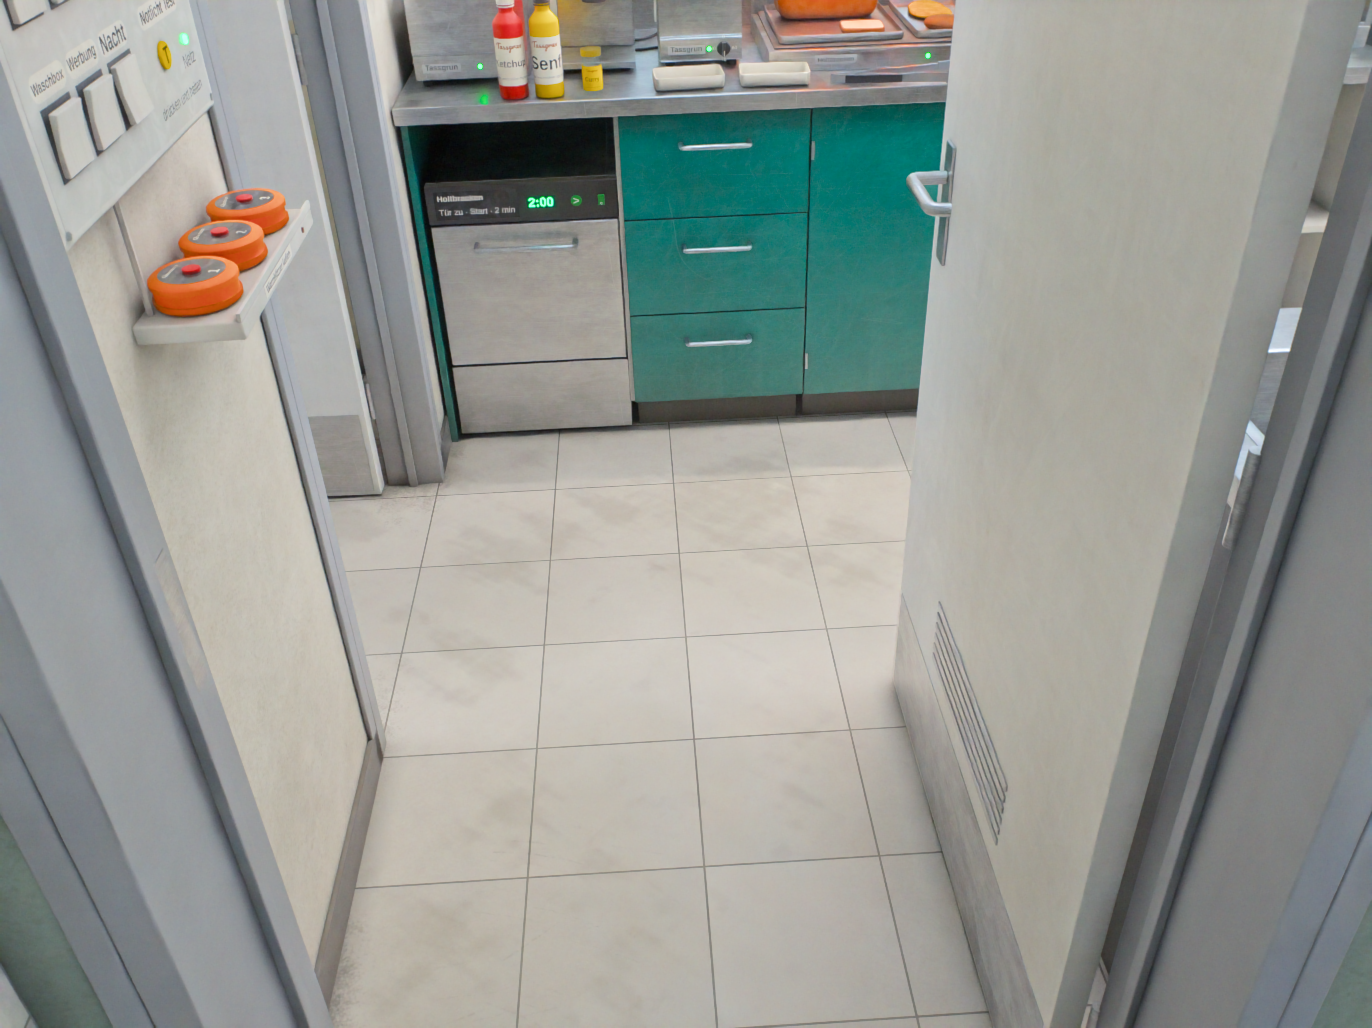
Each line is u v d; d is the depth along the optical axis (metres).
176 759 0.979
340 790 1.967
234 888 1.092
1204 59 0.941
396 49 2.775
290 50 2.386
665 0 2.782
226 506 1.513
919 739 2.134
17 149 0.779
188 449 1.399
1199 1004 1.163
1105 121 1.145
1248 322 0.930
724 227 2.871
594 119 3.228
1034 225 1.367
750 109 2.694
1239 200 0.898
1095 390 1.207
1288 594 0.958
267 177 2.513
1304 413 0.898
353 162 2.541
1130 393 1.120
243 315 1.269
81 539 0.837
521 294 2.972
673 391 3.119
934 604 1.966
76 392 0.820
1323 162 3.095
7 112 0.769
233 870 1.092
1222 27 0.909
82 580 0.836
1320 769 0.925
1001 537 1.564
